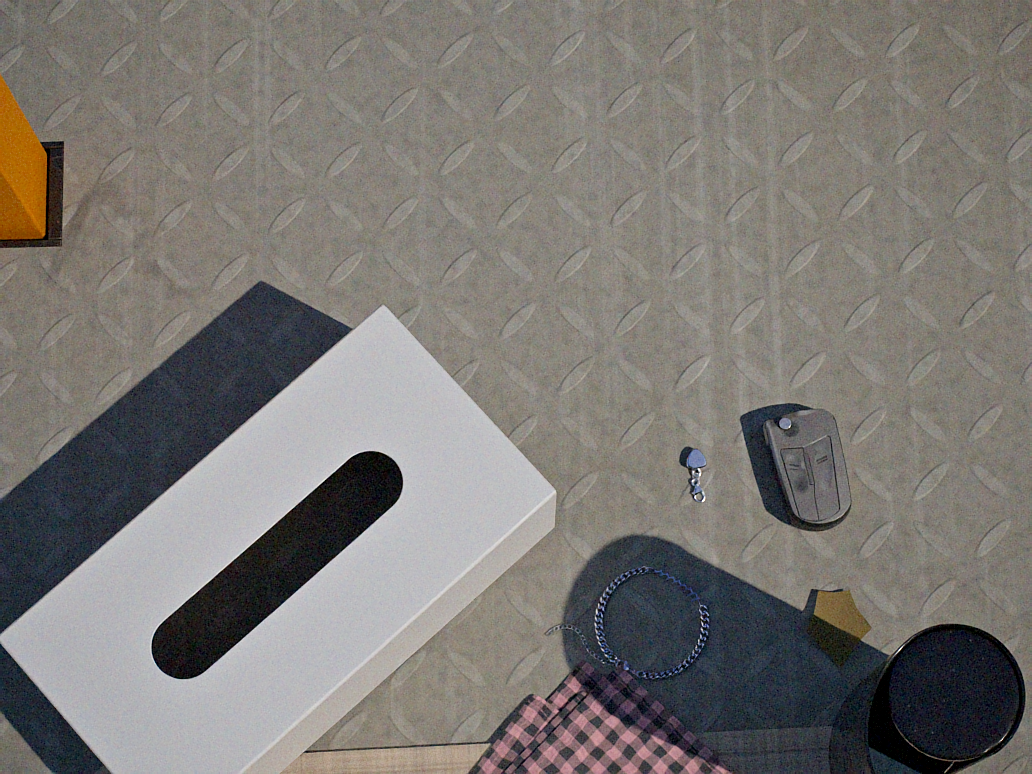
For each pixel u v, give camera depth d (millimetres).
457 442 1270
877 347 1376
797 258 1388
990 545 1350
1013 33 1418
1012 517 1353
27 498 1358
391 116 1408
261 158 1403
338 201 1397
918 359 1374
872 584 1345
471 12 1423
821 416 1349
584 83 1412
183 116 1409
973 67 1414
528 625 1341
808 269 1386
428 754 1322
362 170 1401
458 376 1373
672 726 1323
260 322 1381
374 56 1417
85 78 1414
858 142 1404
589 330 1379
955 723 1160
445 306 1382
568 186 1398
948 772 1295
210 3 1424
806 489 1340
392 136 1405
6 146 1293
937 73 1413
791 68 1414
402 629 1248
